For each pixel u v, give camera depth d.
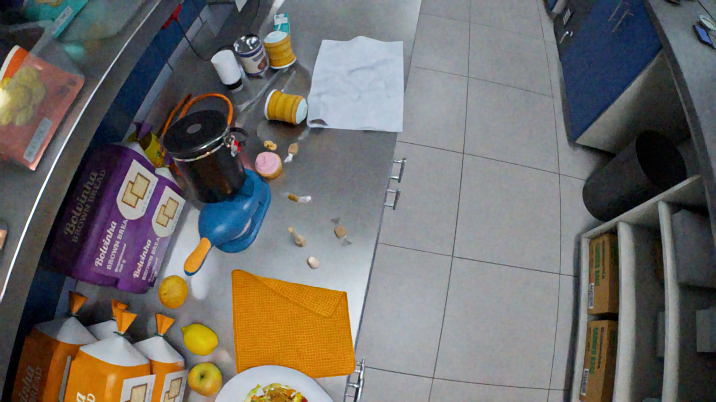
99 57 0.329
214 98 0.863
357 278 0.689
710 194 0.738
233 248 0.698
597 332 1.262
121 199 0.524
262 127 0.811
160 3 0.368
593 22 1.544
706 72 0.893
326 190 0.760
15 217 0.252
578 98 1.705
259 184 0.701
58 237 0.466
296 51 0.923
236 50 0.807
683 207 0.999
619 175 1.375
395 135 0.813
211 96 0.866
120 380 0.402
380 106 0.833
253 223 0.704
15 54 0.237
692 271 0.858
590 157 1.822
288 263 0.700
